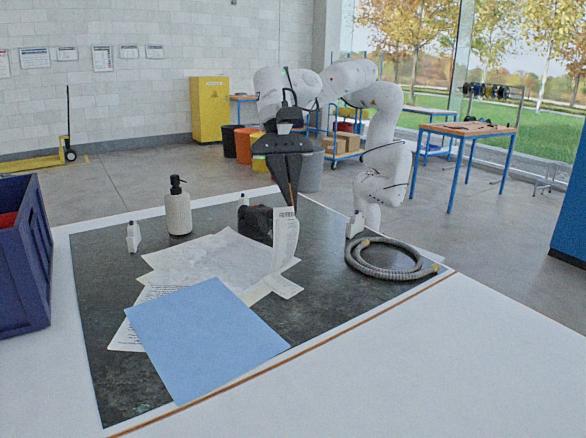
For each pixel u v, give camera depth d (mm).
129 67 5599
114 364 545
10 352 542
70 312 661
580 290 2219
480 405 486
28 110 4926
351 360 580
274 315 686
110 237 977
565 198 2510
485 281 2348
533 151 7629
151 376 528
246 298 734
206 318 666
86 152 5669
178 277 797
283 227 696
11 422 419
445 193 4173
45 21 4623
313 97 775
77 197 3706
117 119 5786
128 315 661
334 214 1187
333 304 724
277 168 698
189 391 506
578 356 566
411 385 529
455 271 858
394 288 783
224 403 492
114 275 794
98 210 3368
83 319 642
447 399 500
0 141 4824
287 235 708
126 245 935
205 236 1002
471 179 4826
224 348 595
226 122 6463
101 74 5384
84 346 578
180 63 6067
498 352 591
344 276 826
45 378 502
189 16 5849
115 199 3670
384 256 922
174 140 6510
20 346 559
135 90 5791
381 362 576
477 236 3041
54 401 464
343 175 4751
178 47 5944
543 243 2929
